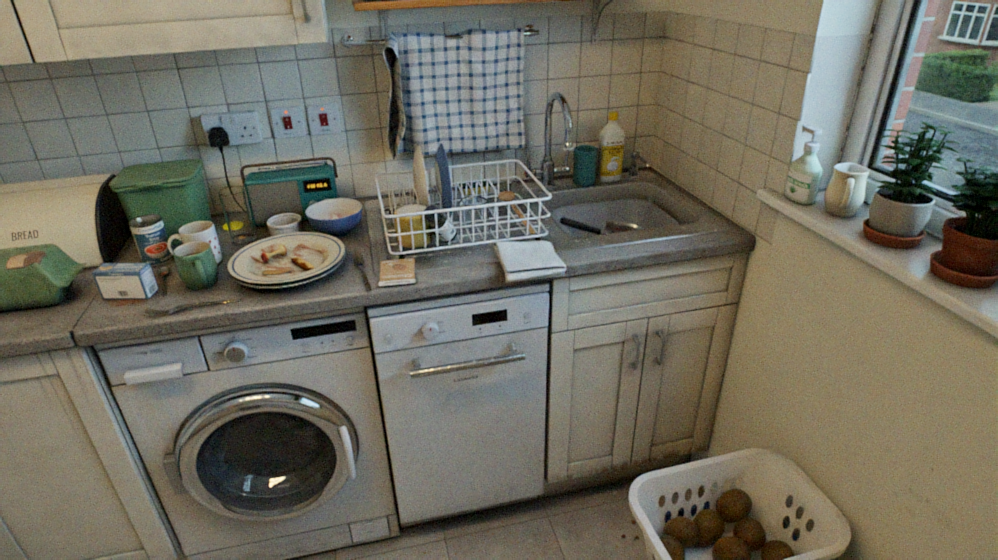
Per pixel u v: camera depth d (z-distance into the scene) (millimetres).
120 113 1570
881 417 1198
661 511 1448
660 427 1799
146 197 1483
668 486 1428
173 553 1577
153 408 1395
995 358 951
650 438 1802
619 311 1539
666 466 2005
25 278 1246
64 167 1597
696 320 1617
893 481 1188
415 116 1687
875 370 1198
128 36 1221
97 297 1333
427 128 1706
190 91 1584
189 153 1657
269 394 1415
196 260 1300
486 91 1696
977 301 960
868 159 1327
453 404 1560
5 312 1285
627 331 1578
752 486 1490
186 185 1495
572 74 1808
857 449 1274
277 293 1327
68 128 1557
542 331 1514
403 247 1525
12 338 1194
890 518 1208
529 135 1868
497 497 1770
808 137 1342
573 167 1859
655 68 1861
